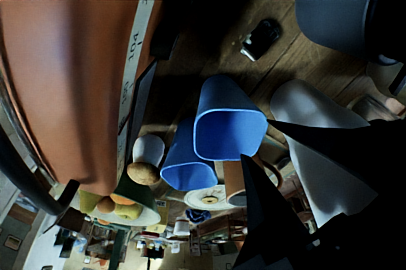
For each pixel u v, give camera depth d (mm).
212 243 3605
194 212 513
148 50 104
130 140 158
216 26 150
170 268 3475
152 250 3055
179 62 178
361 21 60
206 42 162
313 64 175
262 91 207
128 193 236
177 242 2154
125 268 2952
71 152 89
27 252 997
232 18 143
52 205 77
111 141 94
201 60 177
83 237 2266
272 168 270
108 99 69
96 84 60
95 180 116
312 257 52
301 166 129
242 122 174
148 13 65
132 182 268
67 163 99
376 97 202
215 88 145
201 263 3959
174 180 199
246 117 166
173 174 200
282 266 55
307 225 2066
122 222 367
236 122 183
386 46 57
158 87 201
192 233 4318
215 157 152
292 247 63
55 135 78
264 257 51
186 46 165
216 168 330
